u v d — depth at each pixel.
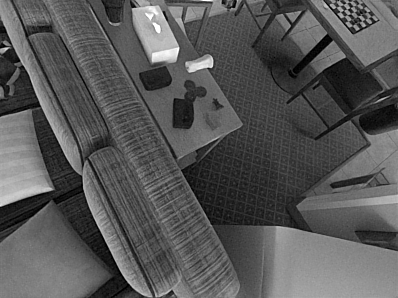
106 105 0.726
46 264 0.776
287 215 1.686
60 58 0.745
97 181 0.649
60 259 0.797
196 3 1.221
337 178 1.910
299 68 2.024
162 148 0.736
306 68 2.269
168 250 0.640
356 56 1.307
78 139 0.676
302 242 0.713
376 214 1.105
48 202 0.975
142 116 0.752
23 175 0.867
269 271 0.722
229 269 0.672
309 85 1.772
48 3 0.807
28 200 0.939
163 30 0.878
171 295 0.815
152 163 0.699
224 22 2.204
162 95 0.878
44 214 0.855
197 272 0.630
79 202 0.987
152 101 0.859
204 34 2.088
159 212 0.661
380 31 1.456
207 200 1.577
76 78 0.739
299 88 2.118
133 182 0.677
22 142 0.908
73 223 0.947
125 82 0.782
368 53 1.345
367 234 1.157
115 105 0.731
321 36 2.500
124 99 0.749
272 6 1.817
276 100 2.034
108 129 0.722
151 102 0.856
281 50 2.268
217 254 0.668
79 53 0.764
